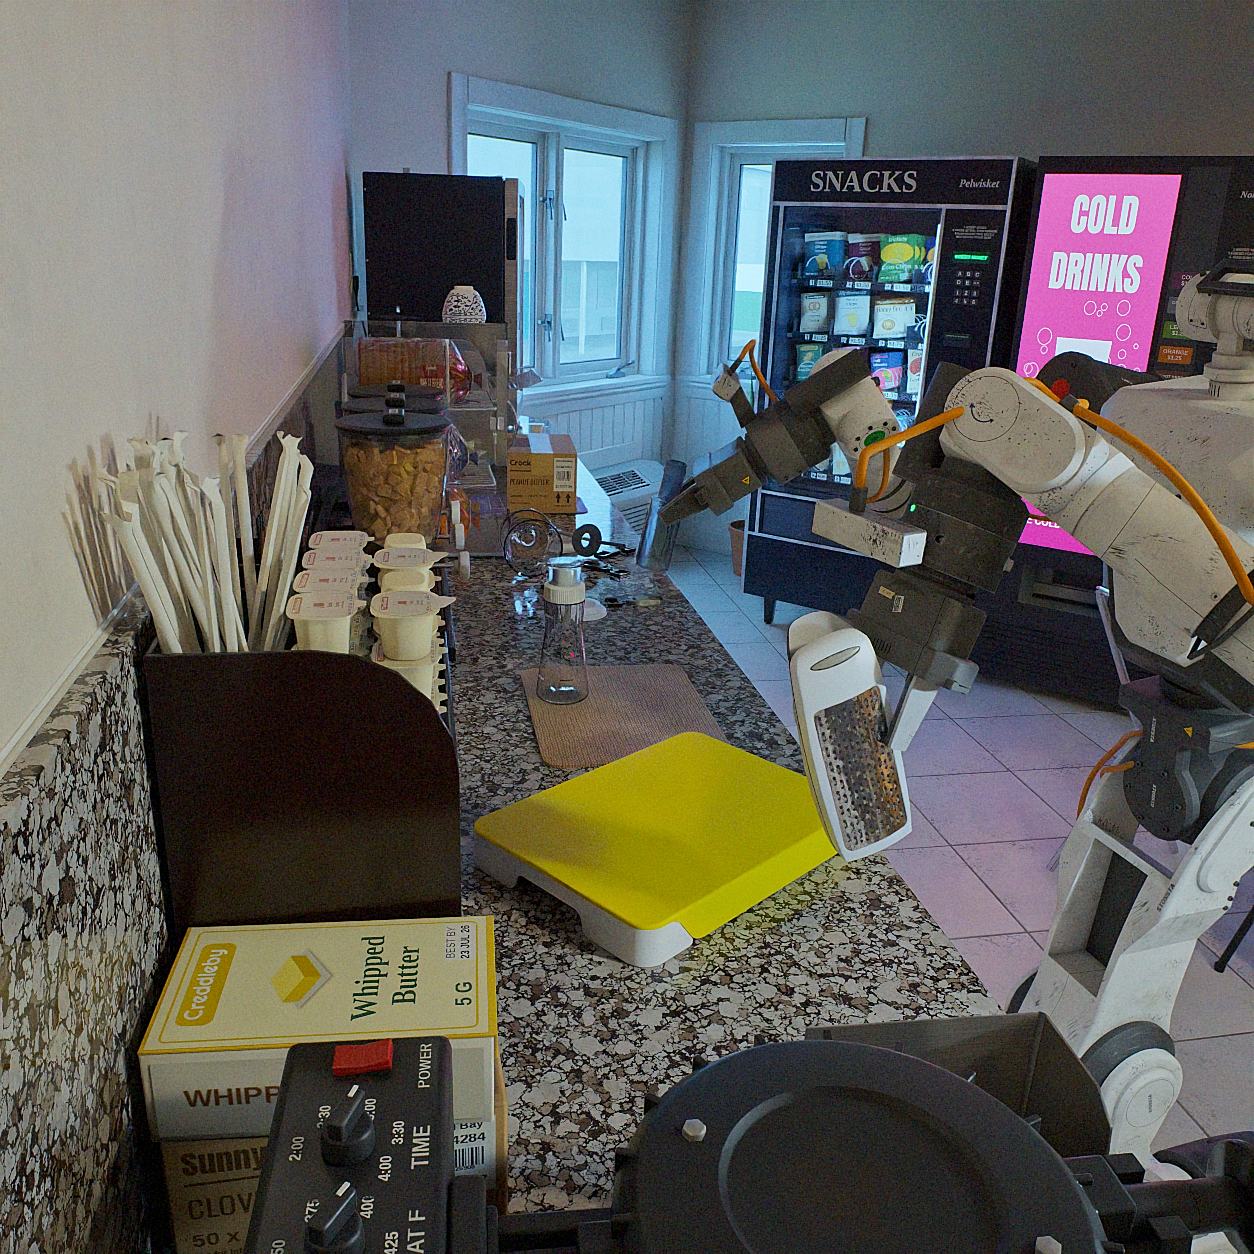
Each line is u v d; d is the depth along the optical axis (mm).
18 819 440
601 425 5153
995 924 2591
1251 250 3220
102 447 640
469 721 1396
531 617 1794
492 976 650
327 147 2484
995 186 3572
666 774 1183
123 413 688
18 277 507
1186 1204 488
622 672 1568
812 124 4844
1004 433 777
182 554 626
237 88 1177
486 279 3292
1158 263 3371
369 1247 437
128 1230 577
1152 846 2967
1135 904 1166
